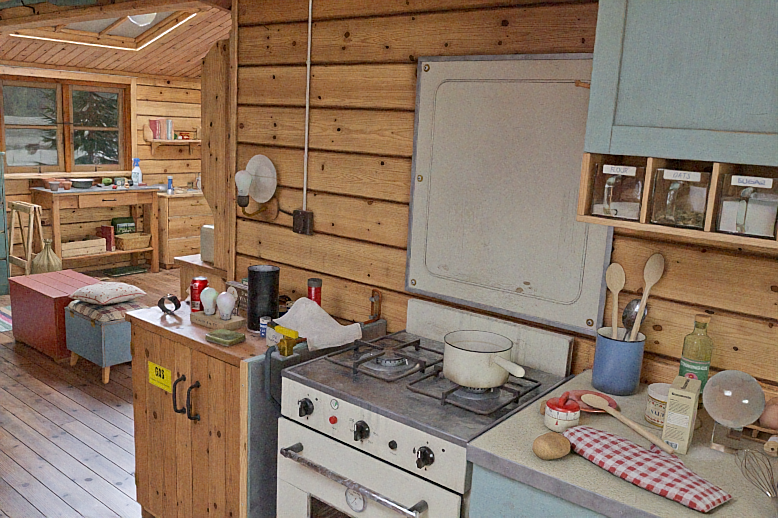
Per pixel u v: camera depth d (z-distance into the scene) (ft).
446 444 4.457
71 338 12.505
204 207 21.623
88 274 19.619
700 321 4.793
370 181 6.954
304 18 7.263
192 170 22.582
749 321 4.866
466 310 6.436
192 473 7.036
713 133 3.963
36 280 13.579
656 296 5.281
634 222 4.339
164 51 18.994
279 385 5.930
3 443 9.633
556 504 3.922
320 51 7.167
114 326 11.898
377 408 4.799
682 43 4.031
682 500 3.538
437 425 4.571
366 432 4.861
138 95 20.597
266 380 5.612
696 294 5.073
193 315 7.163
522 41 5.707
